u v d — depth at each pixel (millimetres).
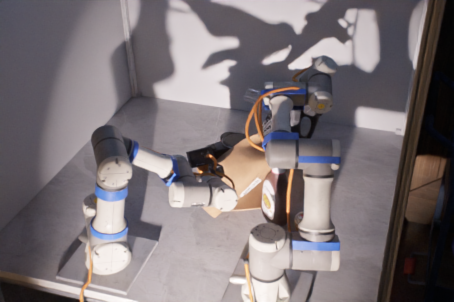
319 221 1442
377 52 2125
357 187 1976
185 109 2432
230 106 2429
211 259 1697
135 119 2368
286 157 1426
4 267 1684
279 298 1530
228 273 1650
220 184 1511
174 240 1766
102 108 2299
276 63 2266
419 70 1012
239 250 1727
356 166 2078
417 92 1039
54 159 2032
